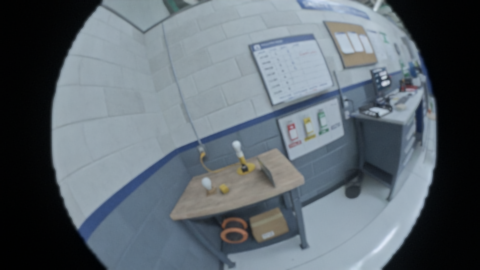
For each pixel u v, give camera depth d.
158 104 1.078
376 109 0.923
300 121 1.152
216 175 1.086
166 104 1.095
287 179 0.692
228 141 1.181
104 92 0.456
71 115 0.206
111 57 0.495
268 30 1.010
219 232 1.231
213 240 1.029
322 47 1.049
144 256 0.323
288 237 0.893
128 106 0.670
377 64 1.083
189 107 1.112
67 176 0.127
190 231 0.810
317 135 1.184
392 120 0.615
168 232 0.601
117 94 0.572
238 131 1.169
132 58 0.749
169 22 0.932
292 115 1.139
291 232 0.934
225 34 1.005
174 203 0.817
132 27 0.704
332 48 1.050
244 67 1.072
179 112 1.115
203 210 0.663
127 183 0.494
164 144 1.001
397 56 1.028
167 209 0.714
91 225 0.152
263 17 0.979
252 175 0.885
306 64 1.059
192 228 0.733
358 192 1.032
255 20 0.985
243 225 1.072
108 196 0.338
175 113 1.115
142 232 0.421
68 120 0.184
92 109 0.359
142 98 0.853
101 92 0.430
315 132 1.177
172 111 1.110
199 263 0.648
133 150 0.630
